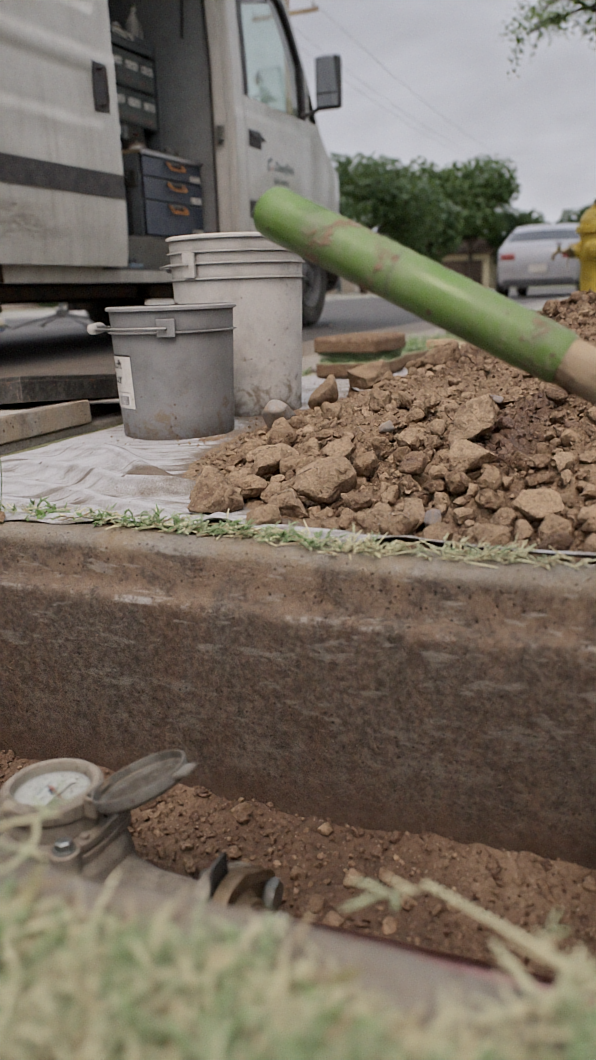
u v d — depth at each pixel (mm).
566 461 886
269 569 831
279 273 1764
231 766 888
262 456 1133
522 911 737
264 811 881
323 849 839
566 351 595
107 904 354
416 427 1112
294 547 840
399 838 822
